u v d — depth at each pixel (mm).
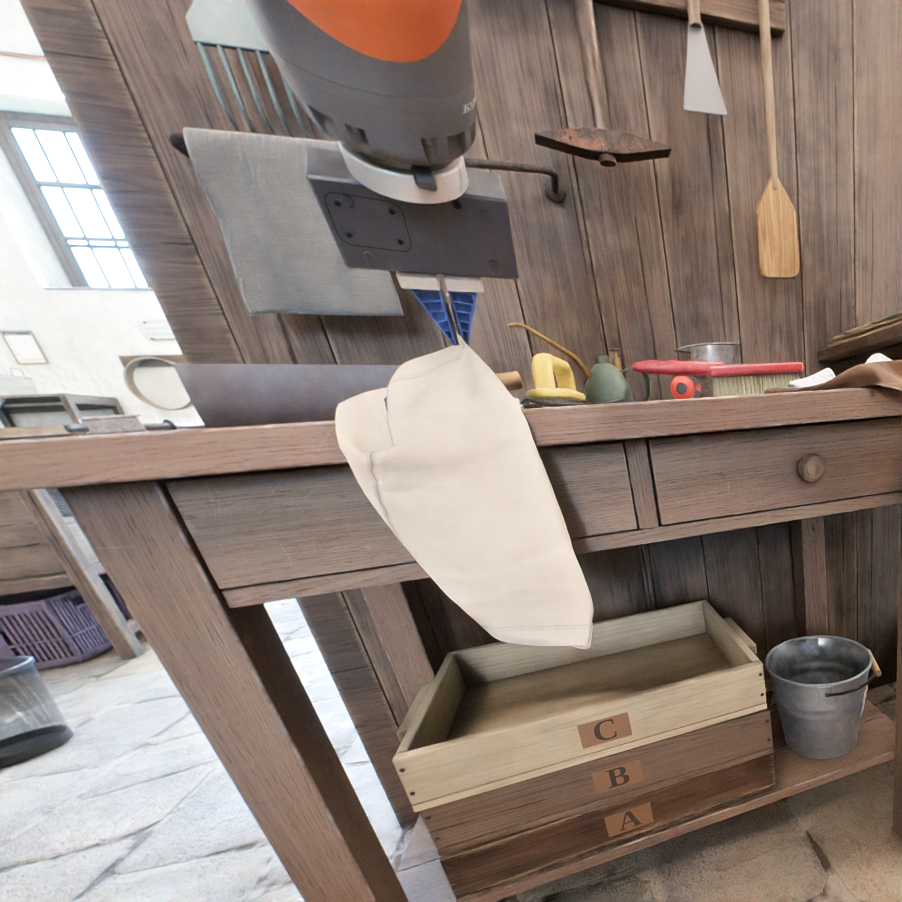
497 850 683
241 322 766
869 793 1095
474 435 417
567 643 480
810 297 1073
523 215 851
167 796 1274
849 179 1027
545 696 857
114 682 1990
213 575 435
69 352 3835
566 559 462
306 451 395
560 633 474
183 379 412
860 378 584
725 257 987
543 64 801
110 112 659
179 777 1349
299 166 676
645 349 985
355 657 964
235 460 381
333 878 552
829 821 1029
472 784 642
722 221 965
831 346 1053
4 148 3609
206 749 1472
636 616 993
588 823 727
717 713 753
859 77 975
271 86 659
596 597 1104
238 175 662
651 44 843
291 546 449
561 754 677
